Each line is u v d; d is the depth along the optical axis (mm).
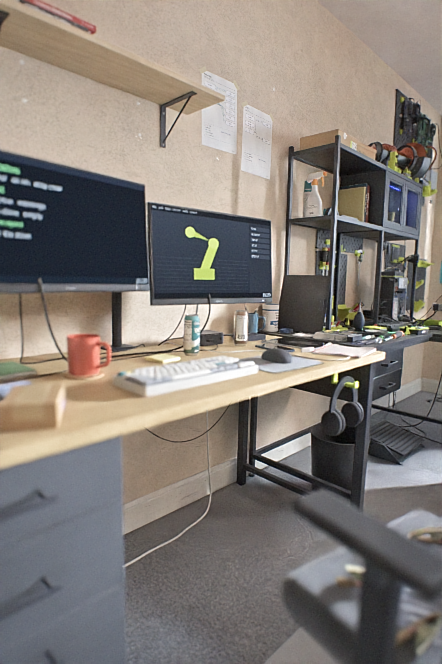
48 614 686
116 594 784
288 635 1150
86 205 1073
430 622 670
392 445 2348
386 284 2563
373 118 2693
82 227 1066
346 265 2608
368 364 1498
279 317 2118
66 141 1293
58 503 680
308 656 1083
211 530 1641
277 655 1085
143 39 1442
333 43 2279
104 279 1125
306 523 1702
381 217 2280
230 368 1048
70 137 1300
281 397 2278
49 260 997
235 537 1599
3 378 979
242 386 978
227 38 1720
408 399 3557
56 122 1264
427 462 2304
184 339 1338
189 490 1828
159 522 1686
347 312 2536
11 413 654
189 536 1599
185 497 1815
